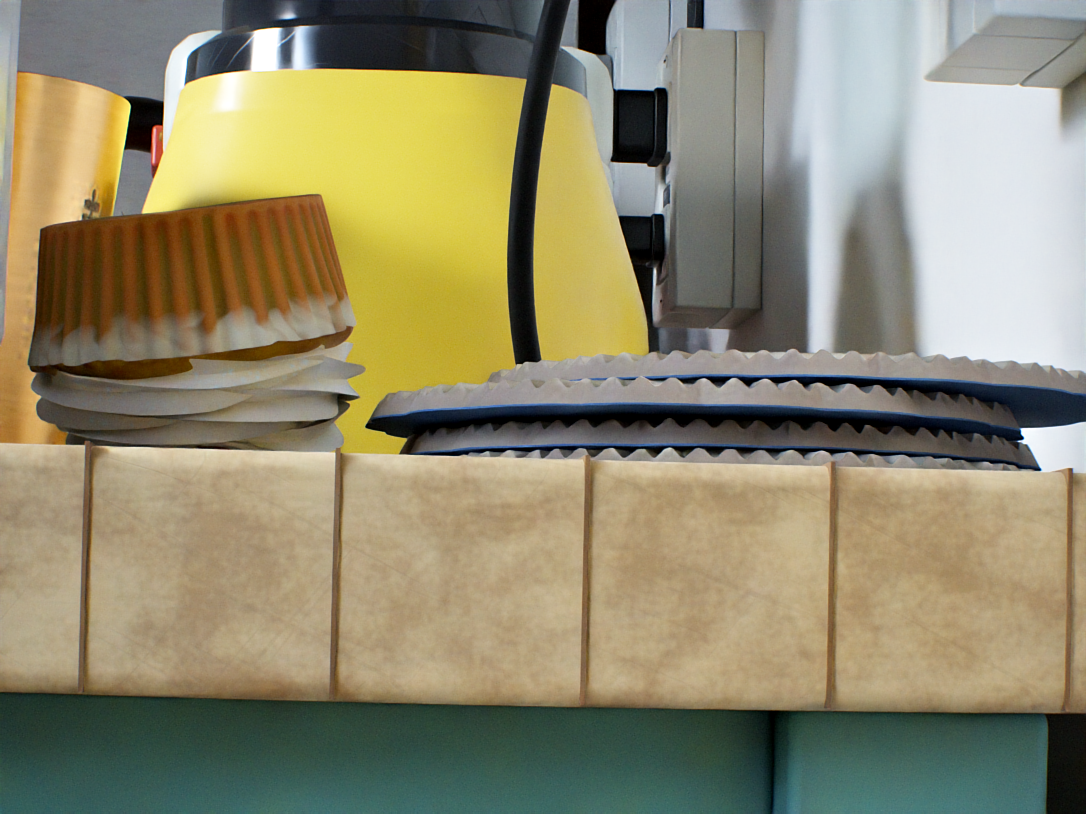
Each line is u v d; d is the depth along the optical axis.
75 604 0.432
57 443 0.718
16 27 0.581
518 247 0.611
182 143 0.805
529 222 0.612
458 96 0.793
